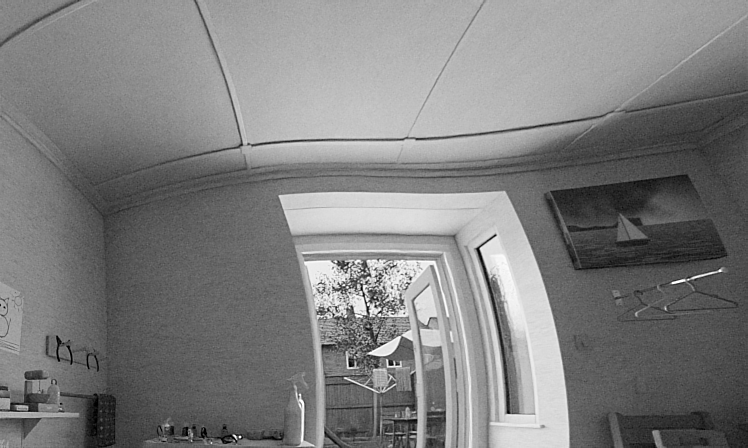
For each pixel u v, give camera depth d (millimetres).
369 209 944
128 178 1602
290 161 1082
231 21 407
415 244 868
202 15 423
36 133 1278
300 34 323
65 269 1538
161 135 1212
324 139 788
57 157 1469
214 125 1042
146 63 762
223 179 1430
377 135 535
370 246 1163
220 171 1385
